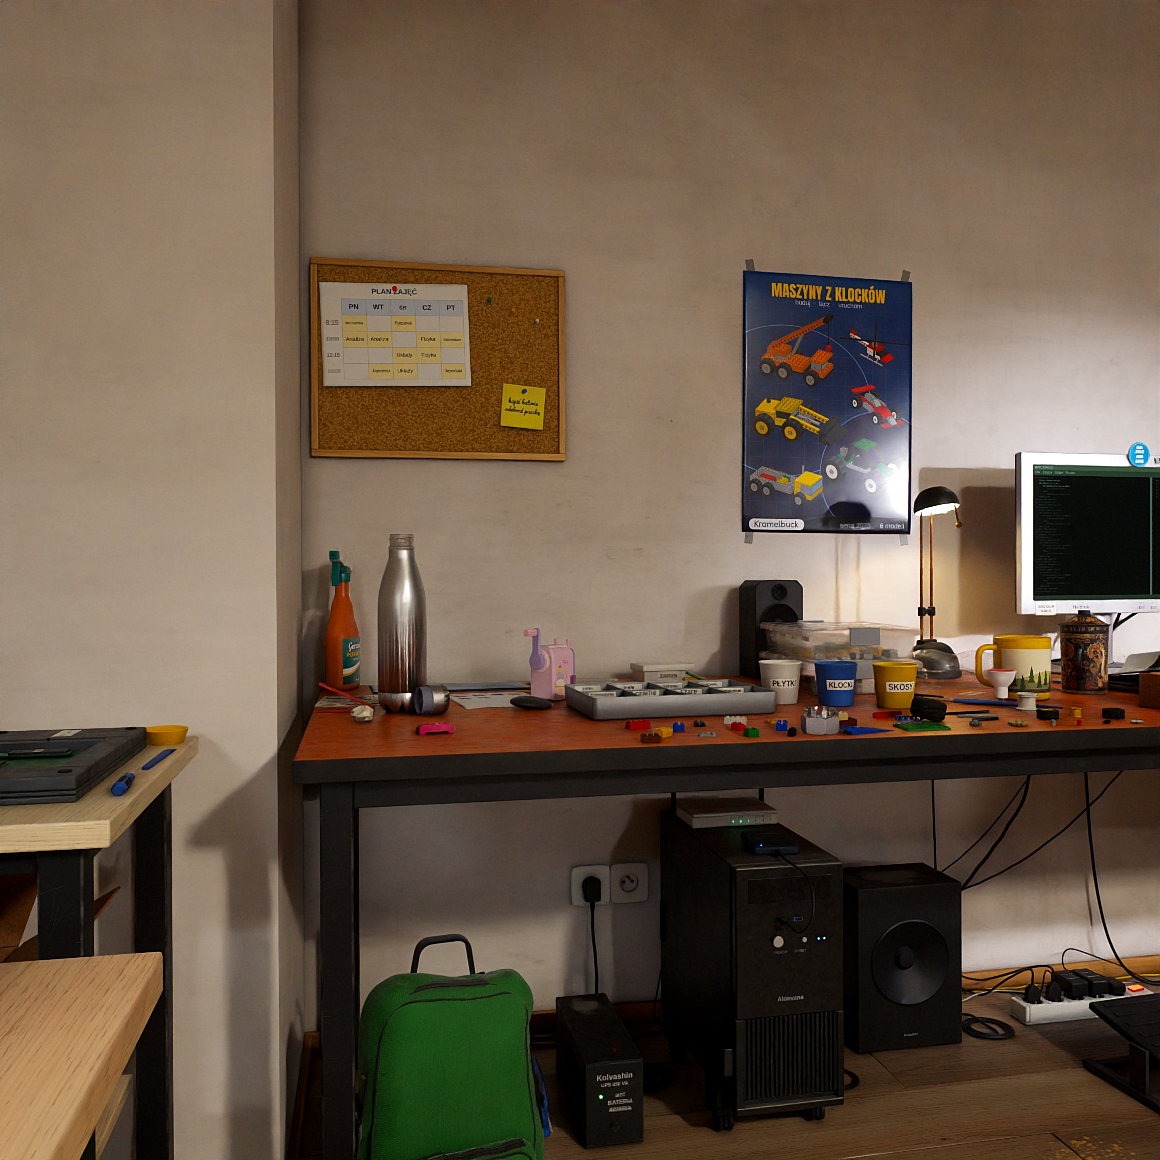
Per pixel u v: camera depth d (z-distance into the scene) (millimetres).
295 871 1840
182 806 1458
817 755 1352
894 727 1458
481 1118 1412
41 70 1419
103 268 1435
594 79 2188
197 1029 1463
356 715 1532
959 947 2089
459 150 2131
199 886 1463
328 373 2067
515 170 2155
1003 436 2384
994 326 2379
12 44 1411
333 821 1258
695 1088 1916
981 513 2373
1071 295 2419
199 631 1462
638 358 2209
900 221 2331
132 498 1444
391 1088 1380
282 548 1596
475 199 2138
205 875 1464
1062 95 2413
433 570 2123
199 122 1460
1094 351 2431
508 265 2152
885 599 2326
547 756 1280
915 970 2090
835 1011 1713
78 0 1428
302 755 1255
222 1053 1470
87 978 561
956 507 2166
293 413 1856
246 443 1474
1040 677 1746
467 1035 1415
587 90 2185
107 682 1438
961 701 1714
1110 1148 1709
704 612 2240
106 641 1437
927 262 2344
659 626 2220
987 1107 1842
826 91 2294
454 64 2129
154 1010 1338
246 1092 1476
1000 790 2385
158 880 1339
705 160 2238
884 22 2322
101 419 1435
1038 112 2400
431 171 2120
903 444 2330
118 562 1440
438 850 2127
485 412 2133
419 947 1463
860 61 2310
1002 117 2381
